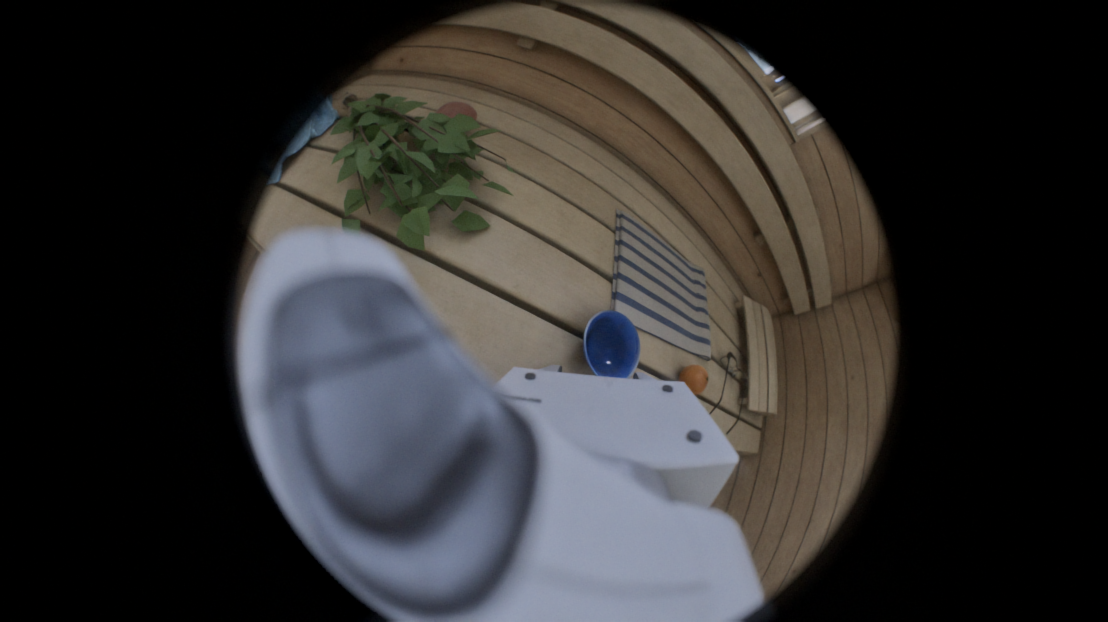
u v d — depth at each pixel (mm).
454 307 195
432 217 197
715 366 403
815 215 242
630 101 281
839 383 317
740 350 517
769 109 136
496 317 213
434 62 177
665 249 386
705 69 129
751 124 183
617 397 94
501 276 224
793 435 429
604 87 264
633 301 302
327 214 126
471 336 197
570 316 254
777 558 195
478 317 204
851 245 214
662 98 230
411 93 192
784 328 617
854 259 231
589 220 308
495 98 293
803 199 238
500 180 250
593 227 308
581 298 267
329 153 113
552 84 276
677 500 55
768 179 287
